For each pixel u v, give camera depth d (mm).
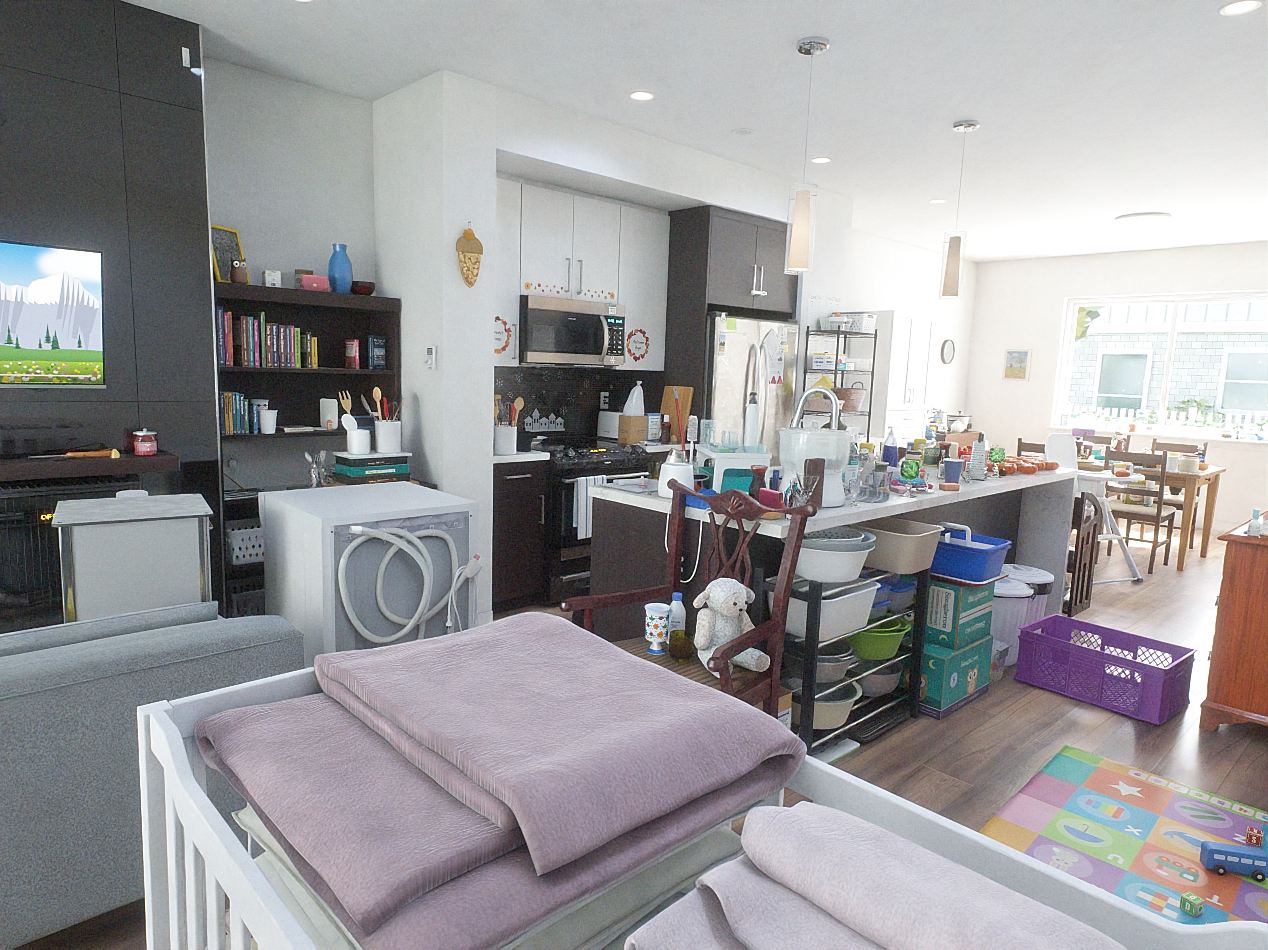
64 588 2485
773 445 5700
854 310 7581
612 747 1073
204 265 3383
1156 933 884
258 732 1188
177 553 2646
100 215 3117
